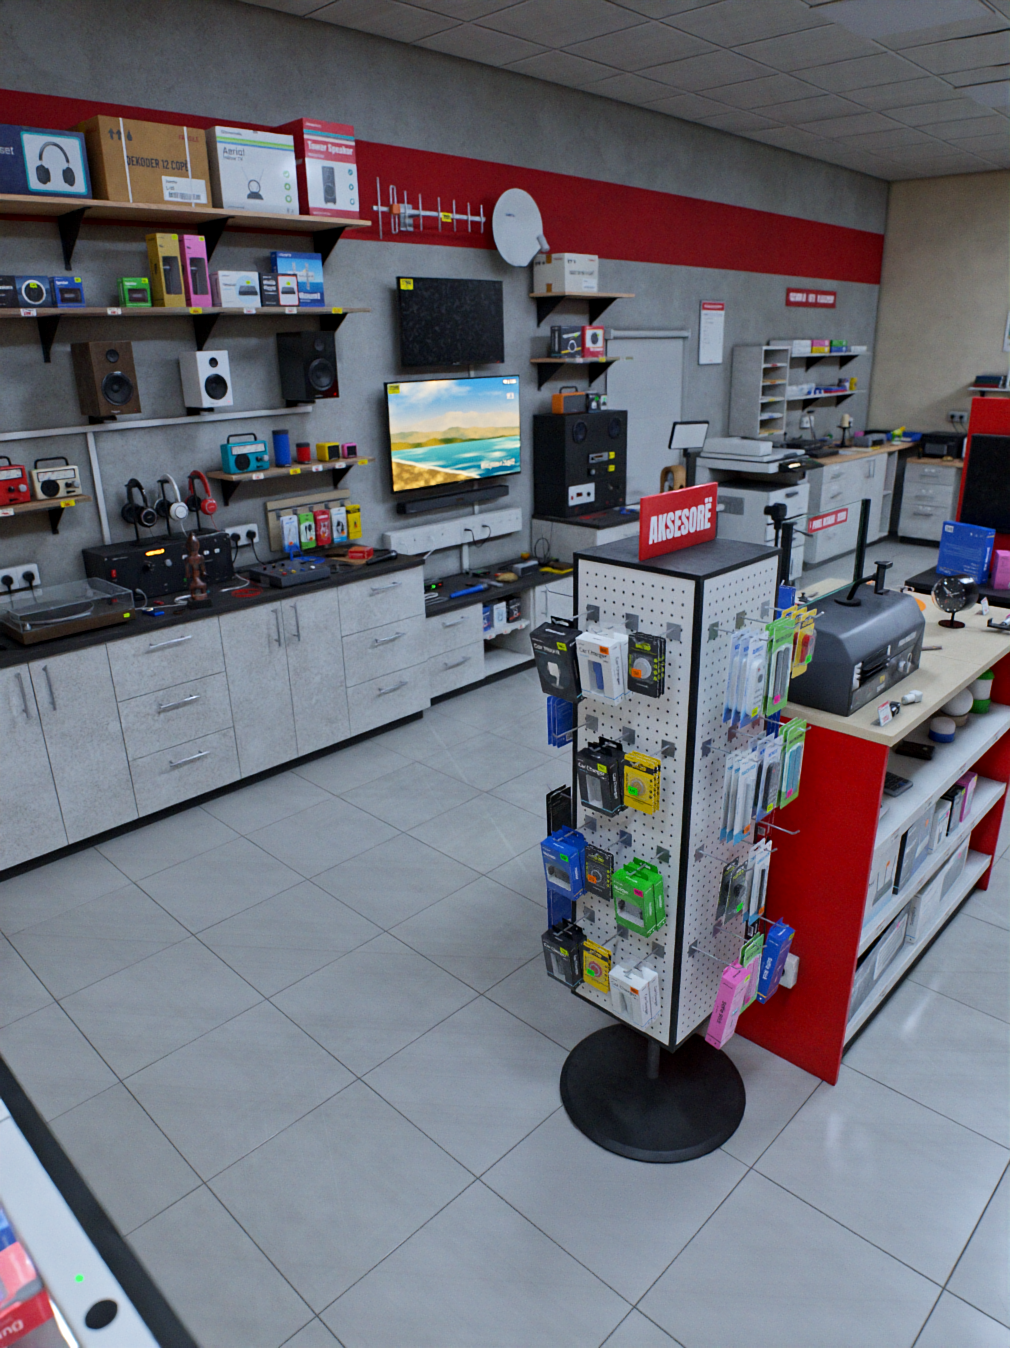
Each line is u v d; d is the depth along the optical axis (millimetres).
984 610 2735
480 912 3033
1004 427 3905
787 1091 2269
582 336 5222
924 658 2374
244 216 3507
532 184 4932
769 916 2279
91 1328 776
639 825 1865
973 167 7291
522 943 2871
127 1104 2263
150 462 3769
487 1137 2159
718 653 1705
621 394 5898
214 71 3555
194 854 3410
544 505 5494
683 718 1709
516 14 3814
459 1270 1835
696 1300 1761
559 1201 1987
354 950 2851
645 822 1851
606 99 5184
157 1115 2230
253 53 3650
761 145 6415
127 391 3386
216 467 3991
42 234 3257
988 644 2472
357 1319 1738
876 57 4421
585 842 1903
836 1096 2247
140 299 3382
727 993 1849
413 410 4582
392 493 4615
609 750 1733
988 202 7480
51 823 3264
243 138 3421
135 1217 1955
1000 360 7767
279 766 4035
